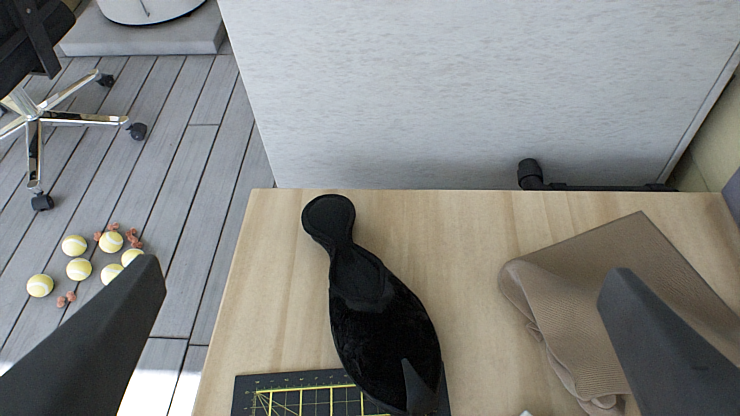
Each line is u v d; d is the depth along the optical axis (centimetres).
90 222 166.1
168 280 150.1
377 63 53.1
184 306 144.3
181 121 194.7
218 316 46.9
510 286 46.2
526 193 53.4
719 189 56.5
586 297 40.9
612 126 57.8
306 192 55.6
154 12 218.6
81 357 7.5
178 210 166.8
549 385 40.9
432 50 51.4
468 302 46.0
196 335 138.4
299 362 43.6
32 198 167.2
